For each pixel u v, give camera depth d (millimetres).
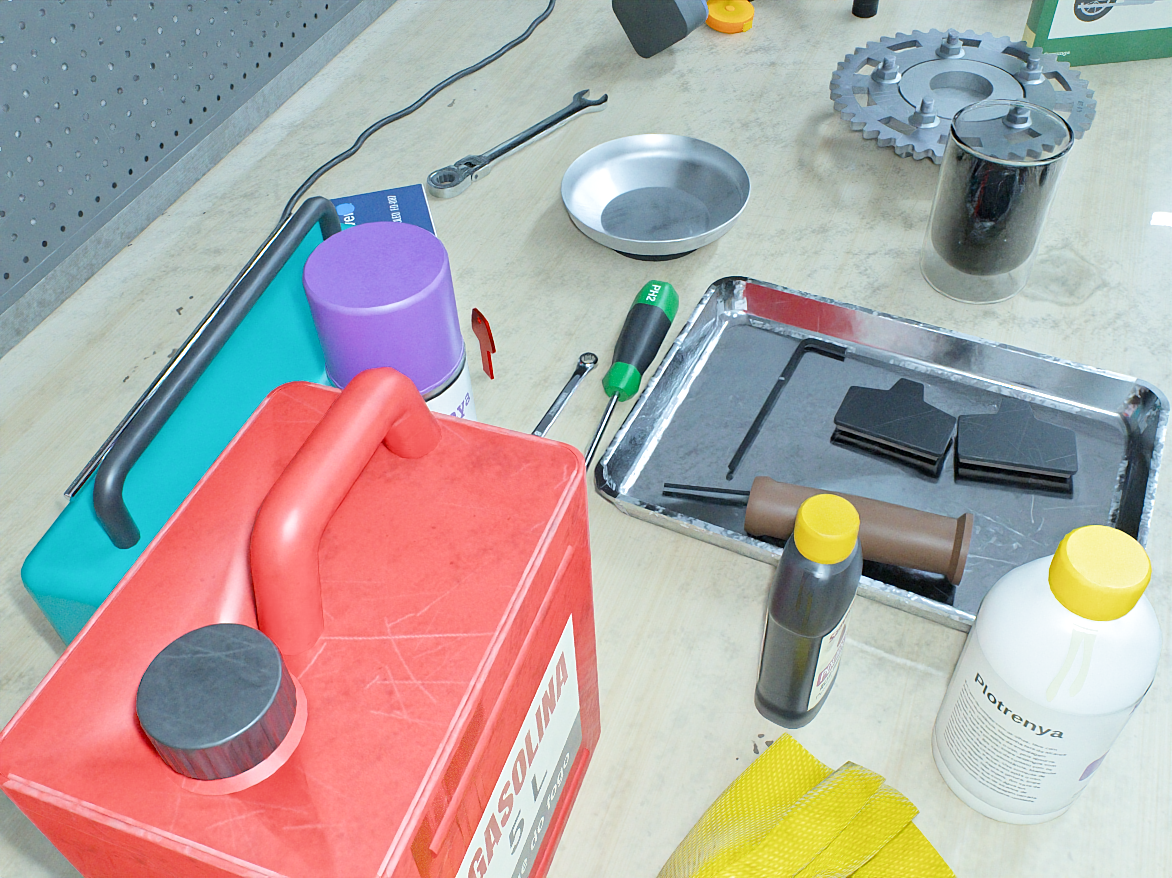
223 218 915
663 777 560
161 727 321
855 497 631
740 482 692
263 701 326
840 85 925
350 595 383
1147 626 449
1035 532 656
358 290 451
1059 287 813
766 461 703
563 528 409
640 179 905
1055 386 724
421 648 367
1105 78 1015
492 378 767
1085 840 529
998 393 737
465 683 357
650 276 841
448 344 479
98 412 760
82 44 795
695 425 727
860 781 503
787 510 631
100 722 352
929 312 799
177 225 911
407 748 341
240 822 327
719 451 711
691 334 755
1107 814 538
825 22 1112
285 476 356
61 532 492
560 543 410
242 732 320
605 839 539
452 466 423
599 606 633
